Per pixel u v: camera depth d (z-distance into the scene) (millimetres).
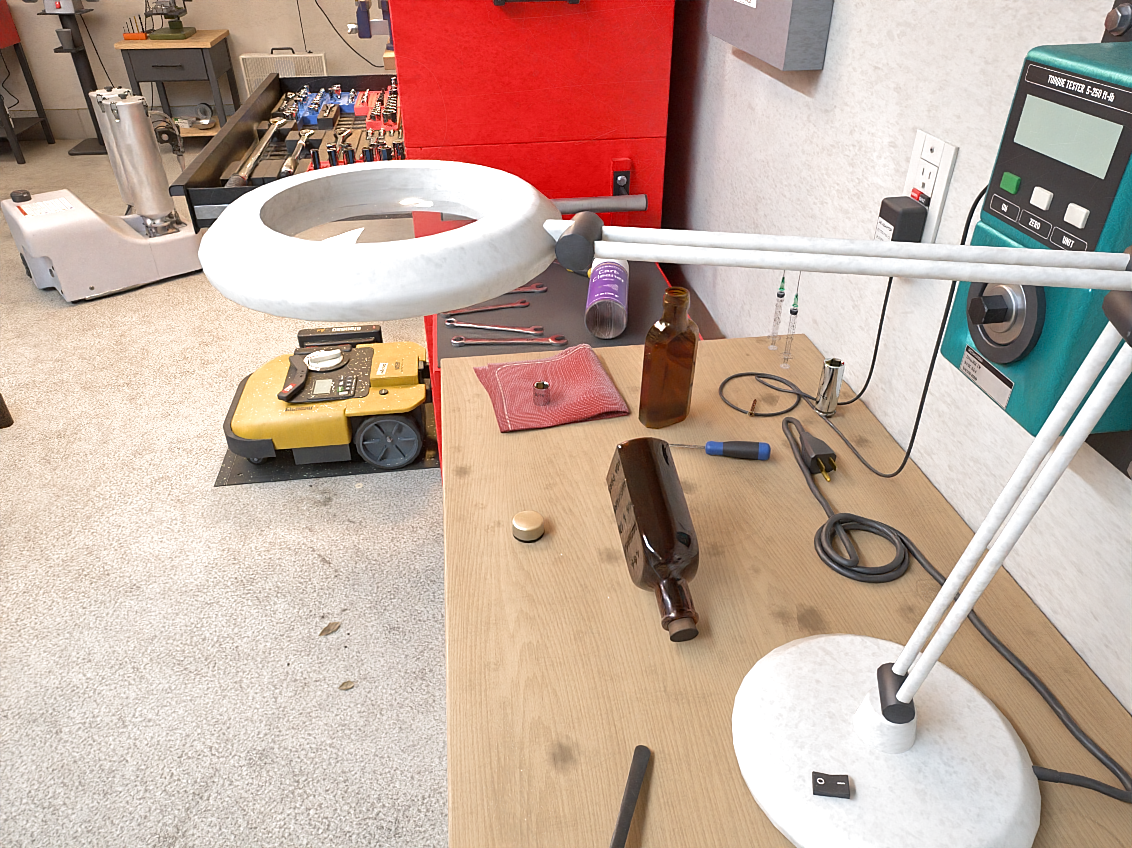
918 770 527
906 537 749
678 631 638
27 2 4888
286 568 2024
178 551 2080
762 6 1049
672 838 520
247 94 5283
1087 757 568
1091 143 485
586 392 952
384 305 355
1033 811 517
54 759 1585
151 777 1550
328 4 5326
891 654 610
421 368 2381
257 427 2215
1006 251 379
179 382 2799
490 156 1452
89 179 4789
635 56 1394
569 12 1343
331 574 2004
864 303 949
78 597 1947
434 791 1520
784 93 1128
